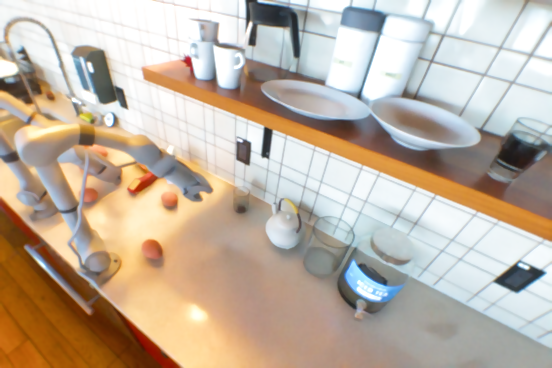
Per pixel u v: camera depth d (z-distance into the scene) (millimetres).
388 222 858
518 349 751
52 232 891
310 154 885
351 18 527
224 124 1030
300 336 723
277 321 749
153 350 1074
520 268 694
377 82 567
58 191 579
